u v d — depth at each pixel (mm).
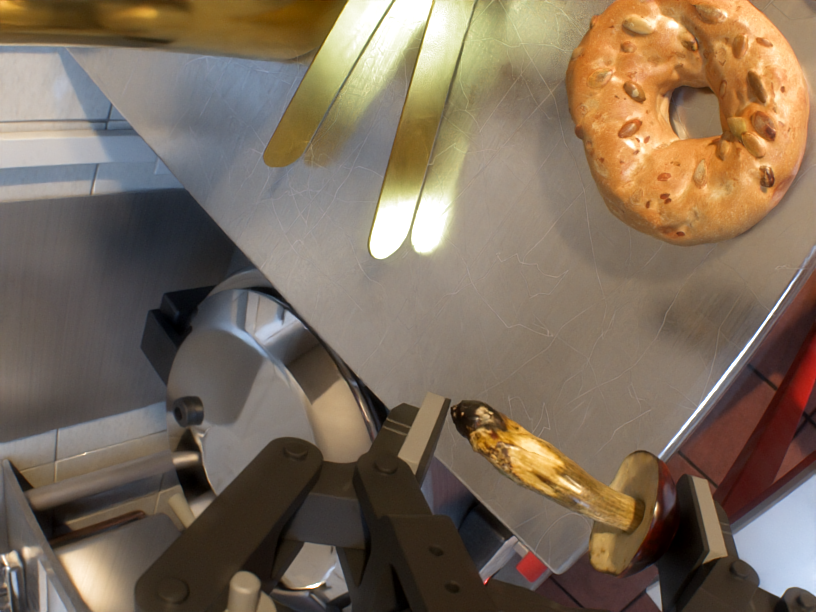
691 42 187
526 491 278
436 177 286
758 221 191
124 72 452
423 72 258
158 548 947
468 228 280
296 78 333
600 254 244
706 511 153
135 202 802
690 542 147
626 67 200
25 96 601
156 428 1143
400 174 277
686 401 229
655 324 233
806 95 176
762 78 173
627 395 244
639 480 168
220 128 380
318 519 135
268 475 126
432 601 99
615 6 197
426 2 276
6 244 689
